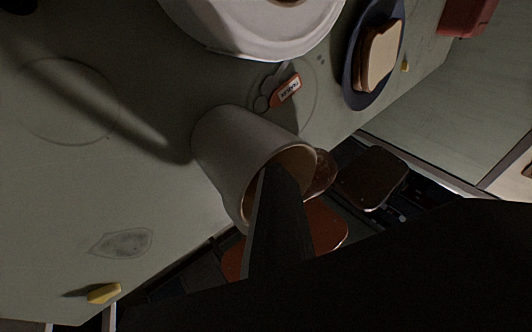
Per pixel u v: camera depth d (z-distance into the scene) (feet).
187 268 4.691
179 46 0.456
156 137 0.542
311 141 1.070
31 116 0.340
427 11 1.185
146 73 0.442
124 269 0.705
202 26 0.334
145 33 0.397
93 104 0.403
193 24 0.352
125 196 0.566
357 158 2.739
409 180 23.795
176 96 0.519
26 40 0.286
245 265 0.169
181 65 0.484
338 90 0.985
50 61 0.320
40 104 0.341
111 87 0.410
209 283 4.372
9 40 0.273
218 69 0.553
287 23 0.415
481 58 1.869
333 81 0.920
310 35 0.471
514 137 1.950
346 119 1.201
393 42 0.891
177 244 0.827
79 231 0.520
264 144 0.428
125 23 0.365
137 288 4.265
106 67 0.384
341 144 7.050
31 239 0.443
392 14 0.868
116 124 0.456
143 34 0.396
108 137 0.458
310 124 0.983
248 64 0.603
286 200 0.246
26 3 0.259
